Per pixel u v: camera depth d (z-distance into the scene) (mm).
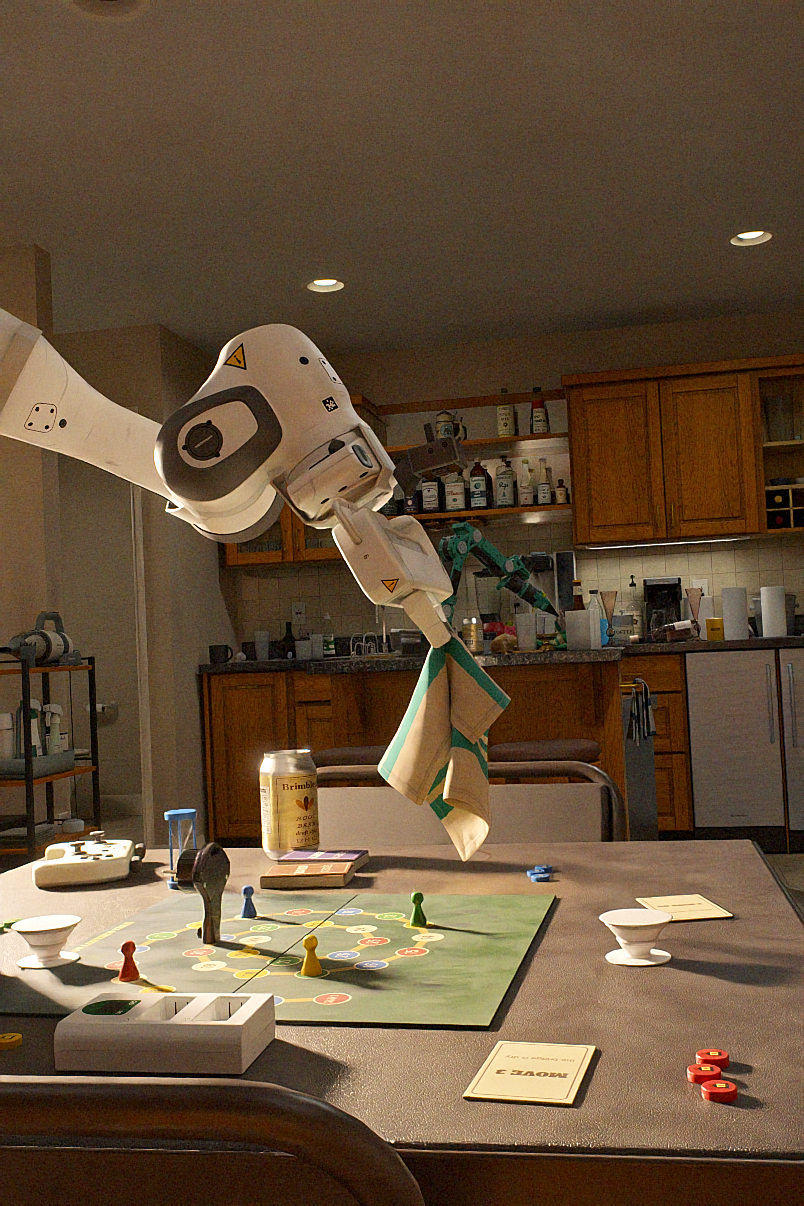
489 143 3618
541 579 5818
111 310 5156
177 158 3620
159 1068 686
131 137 3460
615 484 5503
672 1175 548
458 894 1141
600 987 815
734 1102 605
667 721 5154
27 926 937
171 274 4711
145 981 875
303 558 5793
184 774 5388
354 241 4430
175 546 5430
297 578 6127
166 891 1223
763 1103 602
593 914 1032
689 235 4540
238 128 3434
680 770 5129
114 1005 733
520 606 5886
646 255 4754
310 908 1097
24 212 3994
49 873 1268
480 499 5782
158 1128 442
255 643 6150
